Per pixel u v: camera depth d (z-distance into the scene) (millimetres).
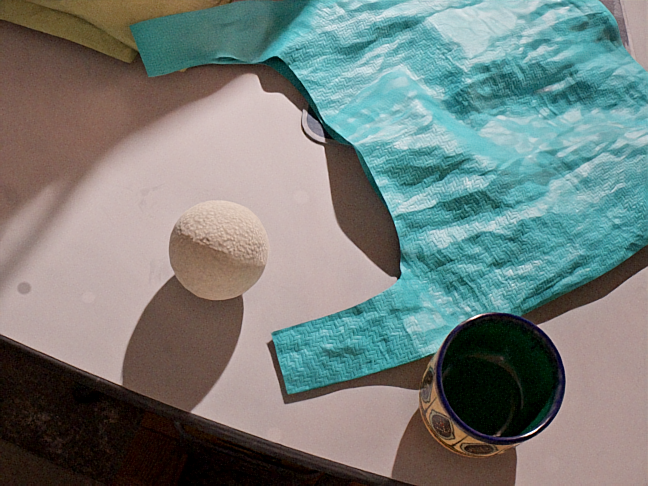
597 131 623
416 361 507
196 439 976
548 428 463
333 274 557
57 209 596
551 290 525
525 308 520
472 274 540
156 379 504
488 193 572
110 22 684
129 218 591
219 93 674
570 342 507
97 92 674
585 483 431
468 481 443
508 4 712
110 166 623
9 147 634
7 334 524
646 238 548
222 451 966
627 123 634
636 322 512
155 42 671
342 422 479
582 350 502
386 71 678
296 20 709
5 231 581
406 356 499
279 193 606
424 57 680
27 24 710
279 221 589
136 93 673
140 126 650
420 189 582
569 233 550
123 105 665
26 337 523
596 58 677
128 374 506
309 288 550
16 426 1166
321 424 479
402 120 619
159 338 524
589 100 656
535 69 662
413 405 484
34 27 707
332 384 498
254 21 714
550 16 695
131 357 515
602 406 469
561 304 529
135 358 514
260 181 614
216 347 520
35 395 1205
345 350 507
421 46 687
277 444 471
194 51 674
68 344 521
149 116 657
